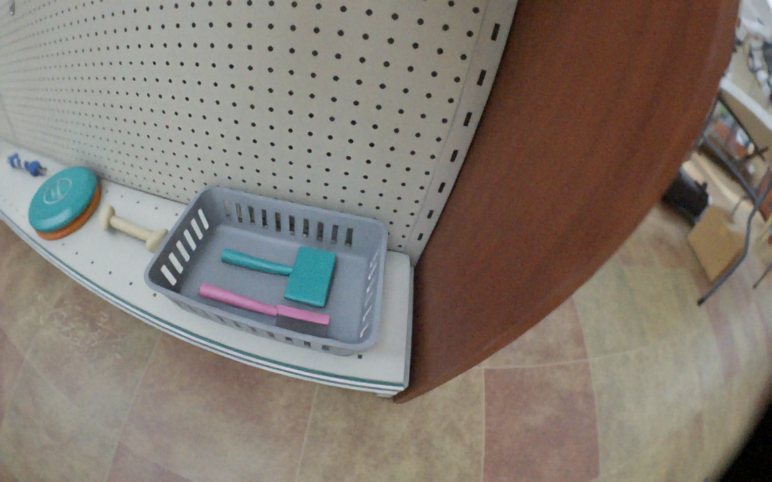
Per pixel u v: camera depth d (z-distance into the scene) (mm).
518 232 188
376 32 267
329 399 391
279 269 392
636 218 90
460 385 420
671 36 59
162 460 241
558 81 158
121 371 338
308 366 311
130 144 417
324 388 406
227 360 415
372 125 334
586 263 112
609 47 104
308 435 337
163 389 342
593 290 585
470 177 314
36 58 318
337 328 355
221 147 389
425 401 397
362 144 353
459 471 289
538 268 152
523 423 347
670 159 69
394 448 329
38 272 409
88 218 409
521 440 320
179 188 463
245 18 272
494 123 266
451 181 361
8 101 405
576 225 125
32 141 483
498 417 364
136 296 332
